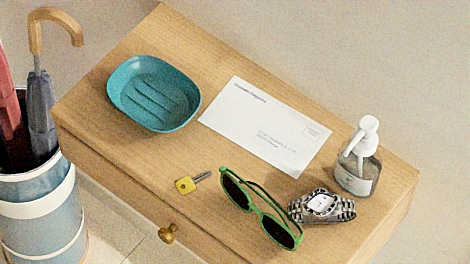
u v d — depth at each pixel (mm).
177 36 1610
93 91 1560
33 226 2135
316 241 1450
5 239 2221
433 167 1484
